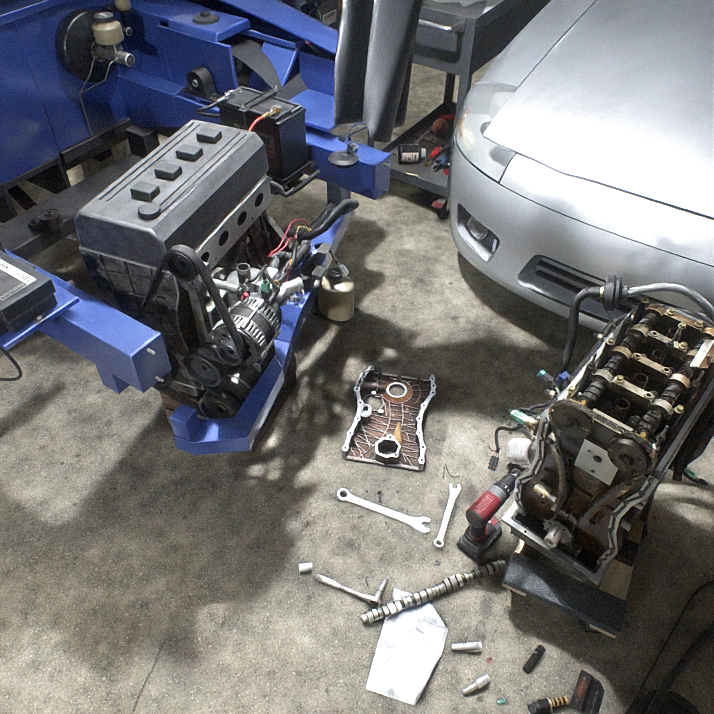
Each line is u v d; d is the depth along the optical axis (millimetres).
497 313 2663
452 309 2678
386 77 1659
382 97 1689
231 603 1826
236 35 2287
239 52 2198
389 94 1677
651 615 1811
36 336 2554
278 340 1890
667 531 1988
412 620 1794
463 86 2627
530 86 2365
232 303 1636
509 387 2386
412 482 2103
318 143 2075
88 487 2083
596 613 1672
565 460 1473
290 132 1949
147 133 2495
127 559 1914
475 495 2071
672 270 1986
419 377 2417
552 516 1686
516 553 1784
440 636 1765
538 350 2518
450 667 1712
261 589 1854
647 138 2081
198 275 1477
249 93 1991
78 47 2166
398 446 2141
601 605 1686
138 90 2397
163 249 1463
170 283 1532
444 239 3010
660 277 2017
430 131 3431
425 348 2522
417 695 1627
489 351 2513
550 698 1662
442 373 2432
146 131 2506
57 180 2443
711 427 1718
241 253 1832
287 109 1920
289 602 1829
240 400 1763
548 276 2356
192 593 1845
